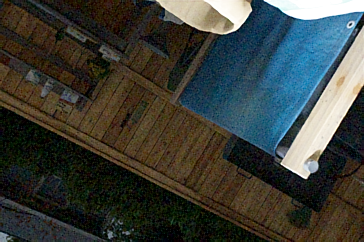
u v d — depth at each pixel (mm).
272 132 1100
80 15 3689
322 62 1079
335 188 5860
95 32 3761
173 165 4967
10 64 4079
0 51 3850
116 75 4525
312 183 4411
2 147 5162
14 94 4225
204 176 5136
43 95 4107
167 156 4919
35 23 4138
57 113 4401
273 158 4185
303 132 1008
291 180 4281
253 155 4094
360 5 636
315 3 693
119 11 4398
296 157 986
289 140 1132
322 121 973
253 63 1352
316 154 974
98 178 5641
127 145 4730
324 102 999
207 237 6741
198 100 1540
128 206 5898
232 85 1396
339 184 5869
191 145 4991
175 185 5011
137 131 4734
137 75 4585
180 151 4960
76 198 5705
